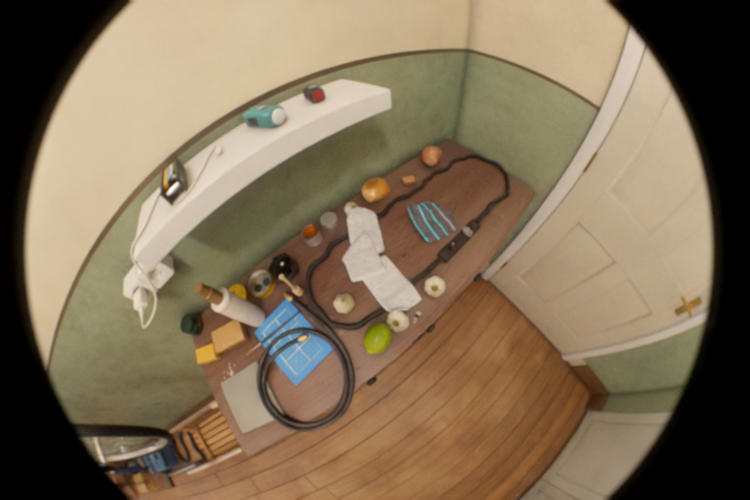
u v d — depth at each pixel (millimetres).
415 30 347
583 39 159
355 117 301
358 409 1006
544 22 212
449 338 1162
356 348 437
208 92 222
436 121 686
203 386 788
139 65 98
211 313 503
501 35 351
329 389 394
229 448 829
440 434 874
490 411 892
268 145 242
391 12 280
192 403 809
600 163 366
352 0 223
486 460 723
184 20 98
